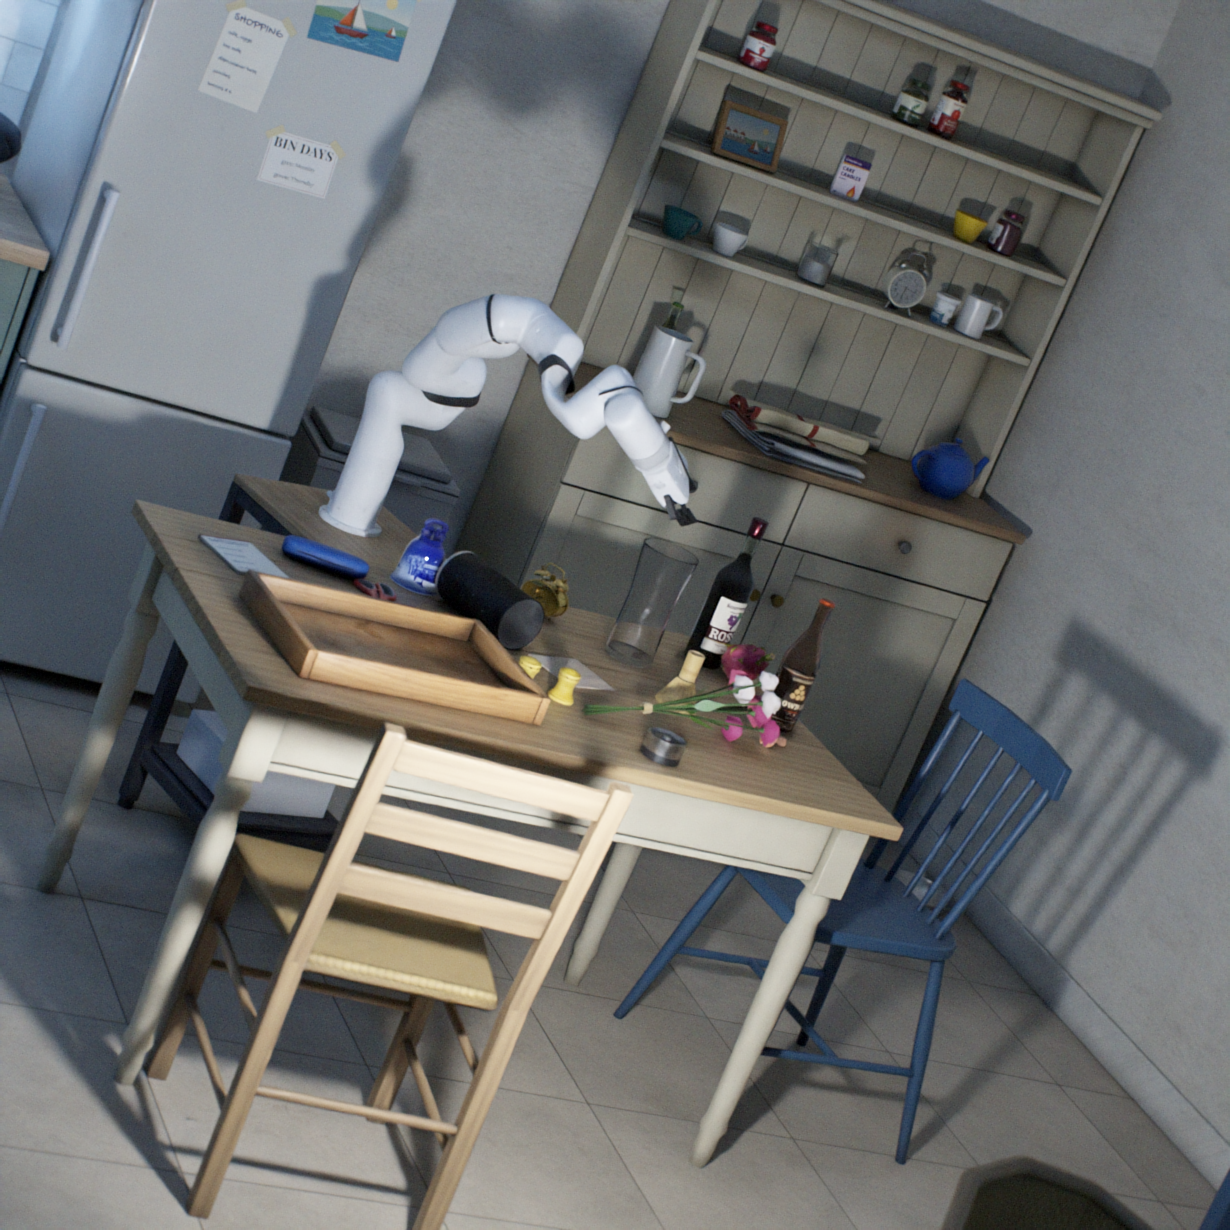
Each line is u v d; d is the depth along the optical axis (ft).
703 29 21.300
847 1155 17.914
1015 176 23.405
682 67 21.368
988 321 23.876
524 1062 17.374
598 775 15.326
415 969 14.357
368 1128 15.827
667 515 22.001
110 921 16.995
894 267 22.984
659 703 16.127
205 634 14.997
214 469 19.764
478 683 15.198
